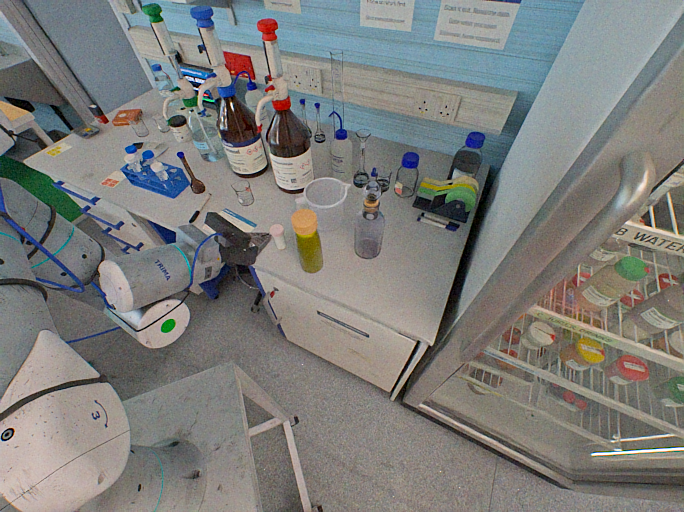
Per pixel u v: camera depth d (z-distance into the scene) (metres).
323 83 1.095
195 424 0.581
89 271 0.518
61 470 0.213
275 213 0.972
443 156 1.126
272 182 1.066
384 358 1.069
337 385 1.489
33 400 0.222
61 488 0.214
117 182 1.091
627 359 0.741
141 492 0.385
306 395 1.466
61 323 1.741
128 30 1.344
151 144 1.229
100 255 0.538
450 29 0.849
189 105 0.987
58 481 0.212
